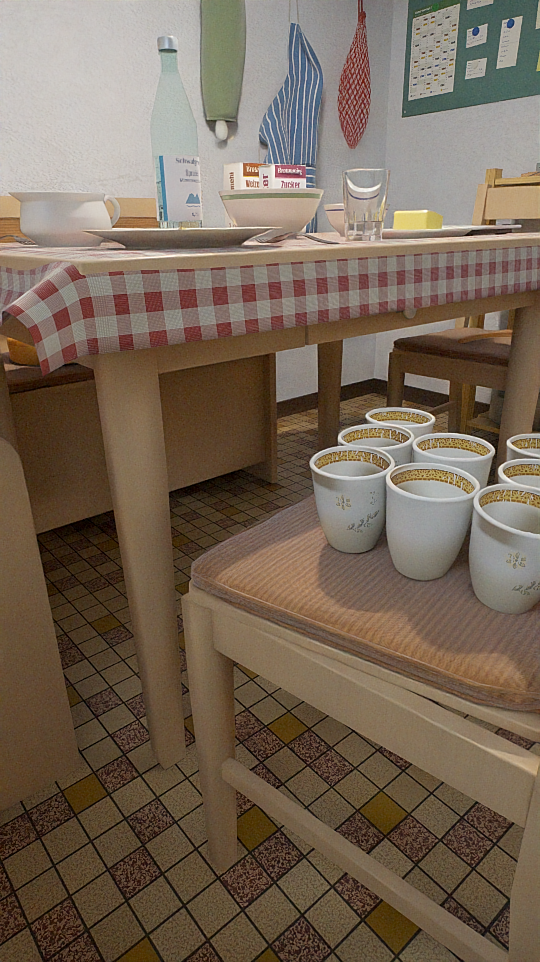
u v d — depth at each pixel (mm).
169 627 841
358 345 2810
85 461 1531
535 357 1290
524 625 511
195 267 650
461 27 2177
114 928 722
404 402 2796
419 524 533
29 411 1401
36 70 1645
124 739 987
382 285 844
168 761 926
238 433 1833
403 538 550
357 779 910
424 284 902
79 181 1801
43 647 831
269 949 699
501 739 450
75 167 1782
